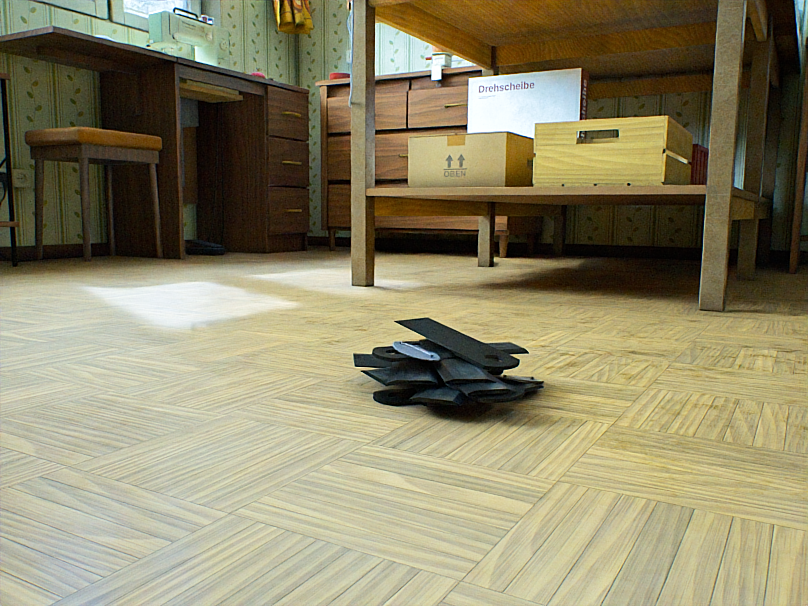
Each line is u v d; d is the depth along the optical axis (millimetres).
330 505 458
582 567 381
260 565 379
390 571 374
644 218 3101
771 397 741
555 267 2524
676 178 1587
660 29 2144
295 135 3267
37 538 408
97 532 416
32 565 377
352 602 344
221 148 3247
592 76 3075
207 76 2799
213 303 1453
